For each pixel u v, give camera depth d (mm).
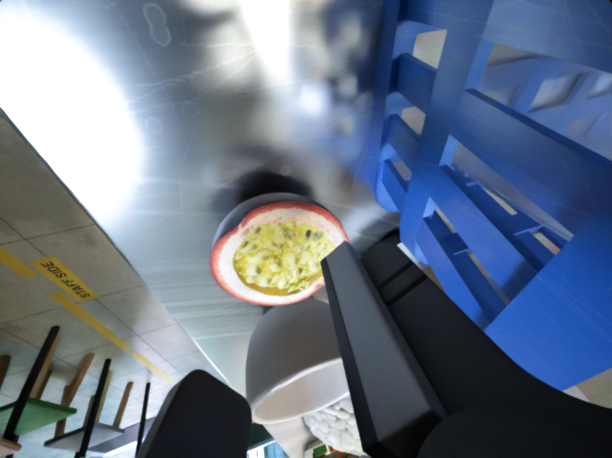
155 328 1479
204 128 86
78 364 1472
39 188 833
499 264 54
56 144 76
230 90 81
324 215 92
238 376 225
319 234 99
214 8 68
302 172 110
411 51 79
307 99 91
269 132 94
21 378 1397
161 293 130
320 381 167
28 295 1078
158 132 83
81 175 84
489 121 51
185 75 75
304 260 107
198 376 62
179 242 113
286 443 498
